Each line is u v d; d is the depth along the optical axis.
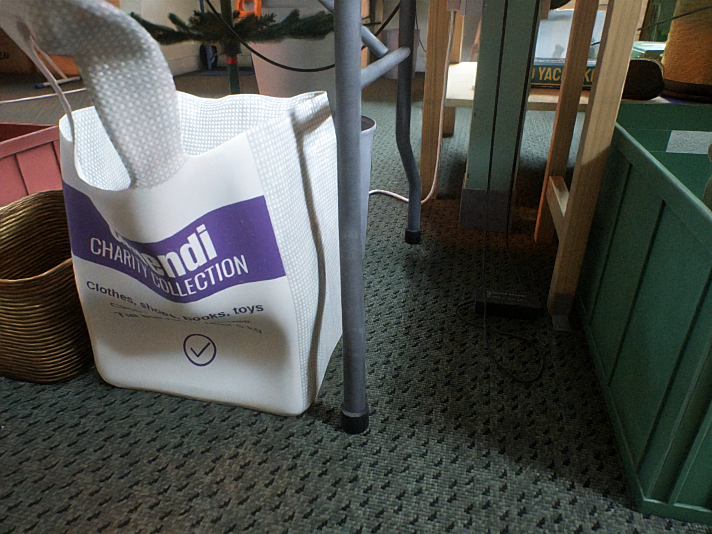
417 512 0.482
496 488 0.505
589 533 0.463
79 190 0.492
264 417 0.592
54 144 0.873
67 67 3.279
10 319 0.584
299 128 0.532
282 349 0.553
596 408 0.603
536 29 0.879
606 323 0.648
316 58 1.980
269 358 0.573
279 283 0.502
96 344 0.611
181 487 0.507
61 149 0.480
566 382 0.644
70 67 3.273
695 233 0.417
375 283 0.870
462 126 1.933
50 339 0.606
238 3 1.917
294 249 0.508
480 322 0.764
